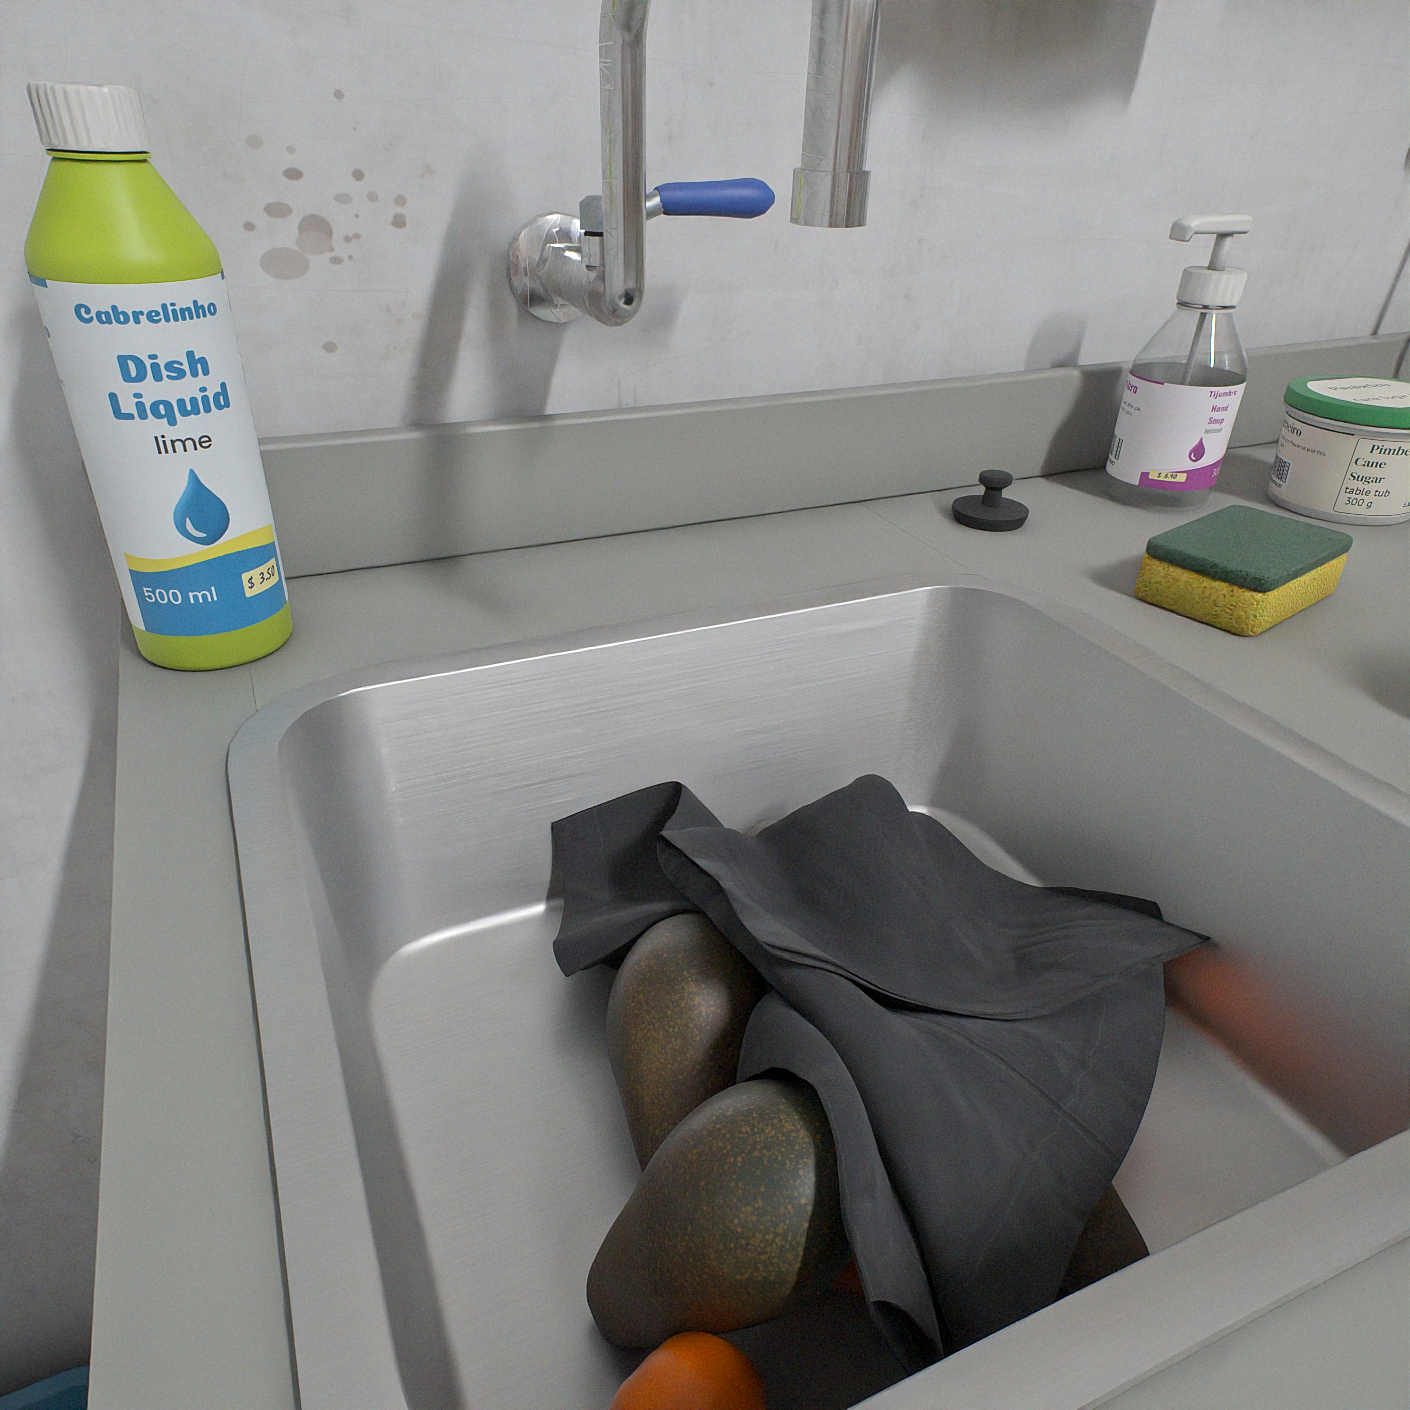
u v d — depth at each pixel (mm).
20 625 526
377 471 532
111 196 372
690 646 499
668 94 534
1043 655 527
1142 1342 218
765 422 612
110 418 397
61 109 360
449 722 462
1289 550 527
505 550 583
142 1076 273
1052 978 429
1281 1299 229
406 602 522
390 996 472
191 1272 229
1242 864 438
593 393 591
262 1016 285
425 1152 405
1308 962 417
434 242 521
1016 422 690
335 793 442
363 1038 412
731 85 545
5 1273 713
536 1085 433
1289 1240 239
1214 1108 434
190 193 471
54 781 569
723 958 404
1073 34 611
